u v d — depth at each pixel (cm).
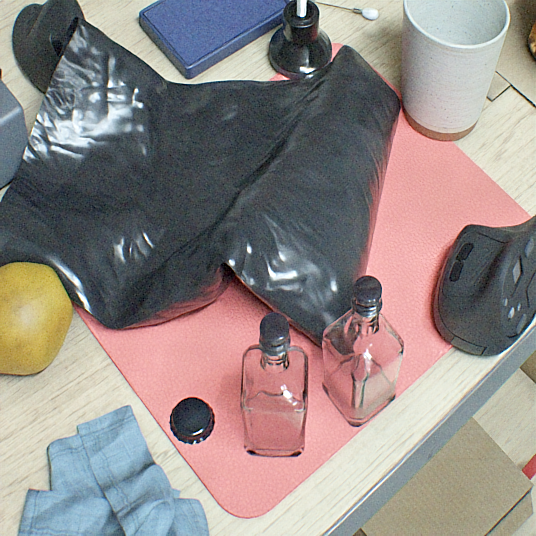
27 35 93.6
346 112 83.5
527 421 161.3
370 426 74.2
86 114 86.7
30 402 74.5
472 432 151.3
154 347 77.3
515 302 75.6
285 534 69.2
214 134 88.1
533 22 98.7
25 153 84.4
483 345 75.9
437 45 83.2
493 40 83.5
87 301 77.0
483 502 144.7
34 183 83.4
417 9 89.1
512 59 95.6
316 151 80.6
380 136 84.8
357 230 79.0
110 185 85.2
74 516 68.0
